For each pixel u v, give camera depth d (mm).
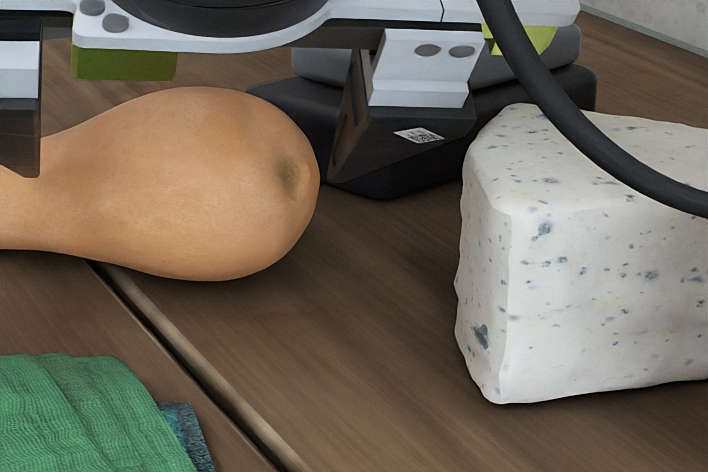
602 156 193
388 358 399
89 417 336
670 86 628
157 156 407
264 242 419
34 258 461
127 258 424
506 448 356
